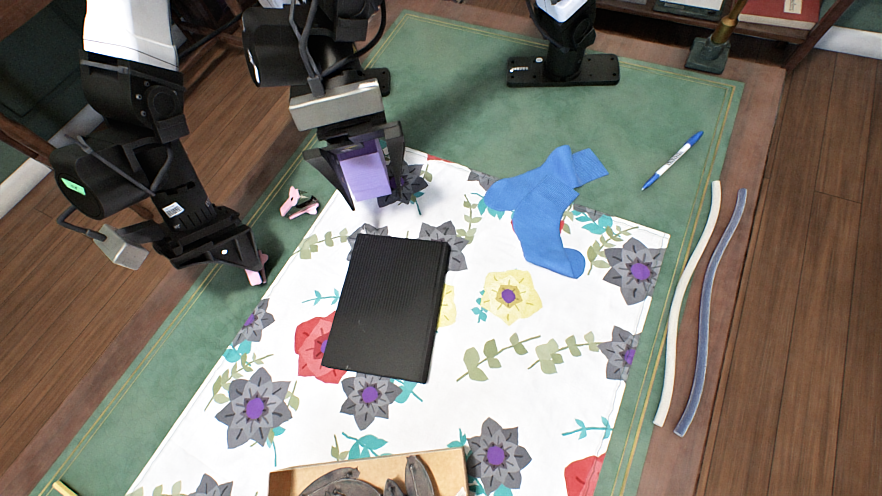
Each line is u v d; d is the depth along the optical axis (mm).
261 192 669
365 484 448
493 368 502
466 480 412
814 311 1202
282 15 388
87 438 522
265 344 550
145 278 1517
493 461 458
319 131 421
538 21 616
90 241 1623
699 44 685
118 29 359
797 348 1164
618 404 469
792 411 1098
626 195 589
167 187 444
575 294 532
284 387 521
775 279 1256
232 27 2105
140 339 576
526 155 640
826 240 1291
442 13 819
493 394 489
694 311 507
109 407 537
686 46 1723
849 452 1045
